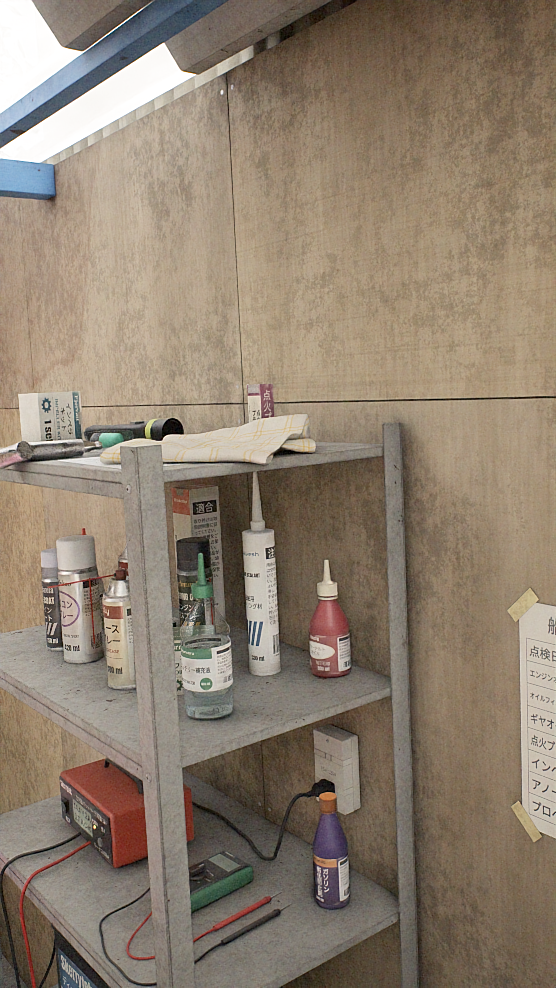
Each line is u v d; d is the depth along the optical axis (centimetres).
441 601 123.0
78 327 202.3
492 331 111.1
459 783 124.0
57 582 150.1
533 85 102.7
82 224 195.2
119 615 128.9
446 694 124.1
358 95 124.9
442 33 112.2
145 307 177.7
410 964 132.0
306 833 154.1
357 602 136.9
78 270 199.2
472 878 124.1
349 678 130.5
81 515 212.1
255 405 125.0
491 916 122.0
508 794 117.3
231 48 138.6
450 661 122.9
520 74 103.9
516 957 119.3
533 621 110.8
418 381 121.9
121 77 158.6
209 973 118.7
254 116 143.7
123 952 124.0
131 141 174.9
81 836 157.0
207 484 166.8
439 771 126.9
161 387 176.2
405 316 122.4
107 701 125.8
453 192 113.5
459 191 112.8
